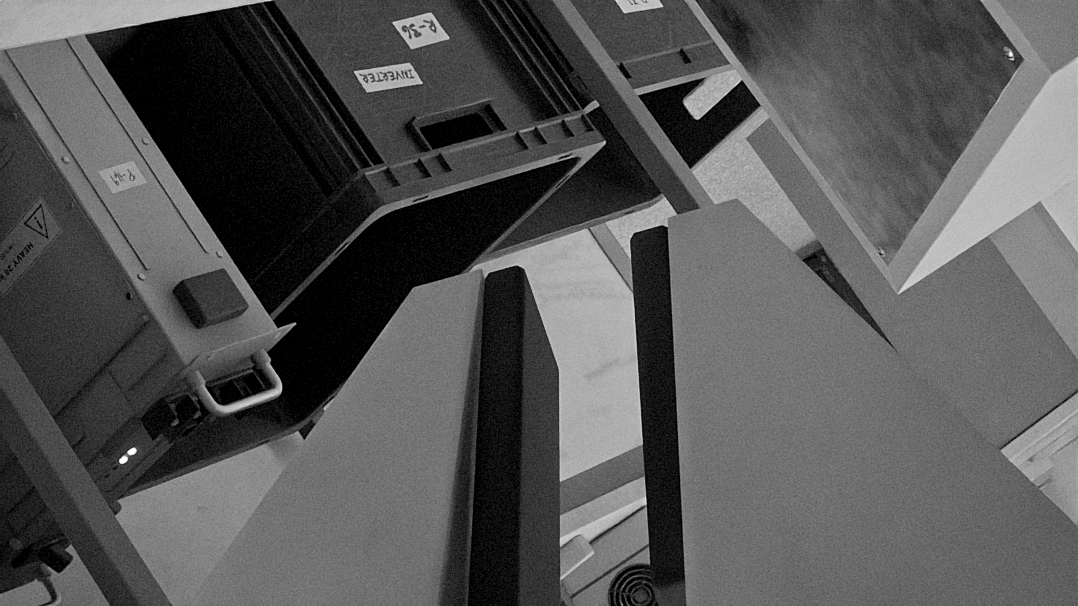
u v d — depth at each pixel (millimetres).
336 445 115
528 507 111
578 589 2573
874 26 1793
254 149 2688
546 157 2815
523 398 118
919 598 88
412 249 3068
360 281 3121
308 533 107
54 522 2566
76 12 523
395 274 3089
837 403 104
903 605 87
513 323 124
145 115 2764
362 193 2603
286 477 113
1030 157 1837
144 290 2392
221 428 3138
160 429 2410
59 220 2425
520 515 109
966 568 88
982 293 5395
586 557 2475
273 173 2680
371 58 2752
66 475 2098
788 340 111
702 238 125
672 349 117
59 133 2438
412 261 3071
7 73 2442
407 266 3077
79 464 2114
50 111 2450
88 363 2439
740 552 95
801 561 92
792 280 117
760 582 92
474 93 2831
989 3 1612
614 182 3728
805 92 1980
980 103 1708
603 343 3851
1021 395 5390
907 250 1976
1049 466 3524
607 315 3897
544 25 2978
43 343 2467
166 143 2755
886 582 89
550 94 2903
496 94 2856
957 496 93
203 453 3095
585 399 3747
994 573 88
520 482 111
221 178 2721
